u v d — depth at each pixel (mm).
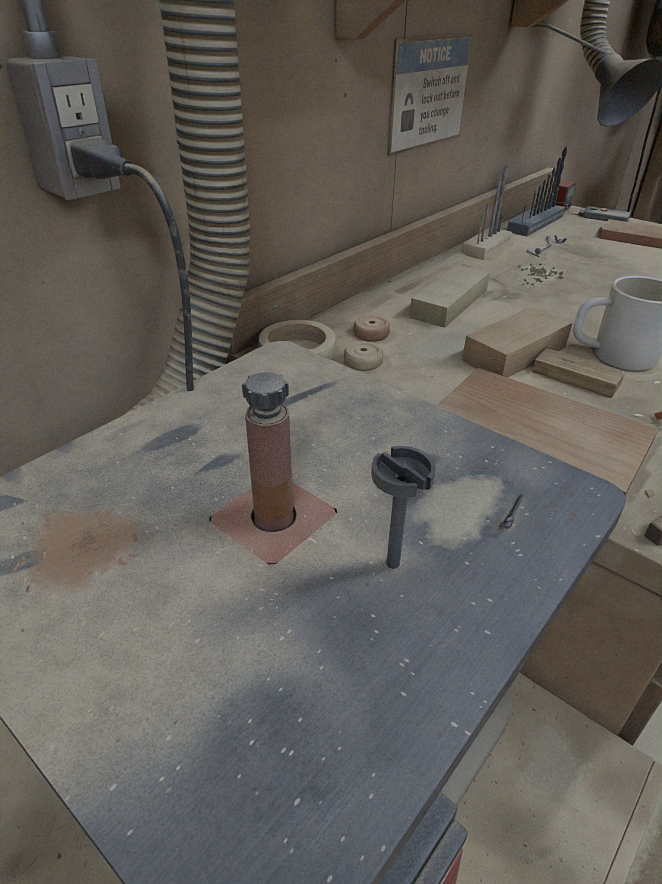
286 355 639
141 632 364
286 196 784
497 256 1093
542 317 805
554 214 1244
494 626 370
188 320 526
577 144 1449
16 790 602
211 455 501
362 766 303
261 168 733
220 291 613
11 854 557
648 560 517
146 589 390
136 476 479
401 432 531
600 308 919
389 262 983
